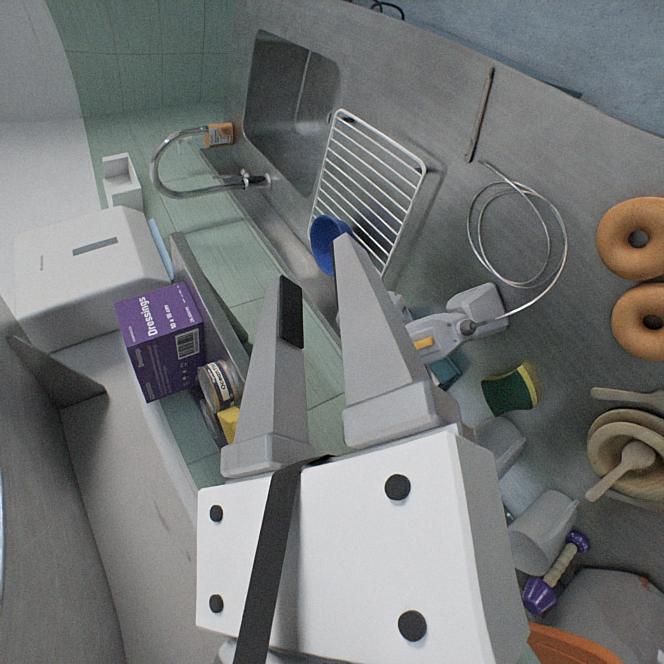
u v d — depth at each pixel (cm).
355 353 11.4
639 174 32.6
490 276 55.3
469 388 66.1
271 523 8.9
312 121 110.3
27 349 45.5
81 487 52.3
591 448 43.1
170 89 149.0
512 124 42.9
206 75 153.4
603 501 46.1
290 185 96.9
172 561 49.3
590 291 41.5
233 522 10.5
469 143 50.0
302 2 67.1
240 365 45.1
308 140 115.3
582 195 38.5
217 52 146.7
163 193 88.8
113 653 37.6
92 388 61.1
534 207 44.2
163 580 47.1
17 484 31.5
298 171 101.6
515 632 6.2
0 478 29.3
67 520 40.4
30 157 107.8
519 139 43.0
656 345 33.0
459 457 7.3
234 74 104.0
